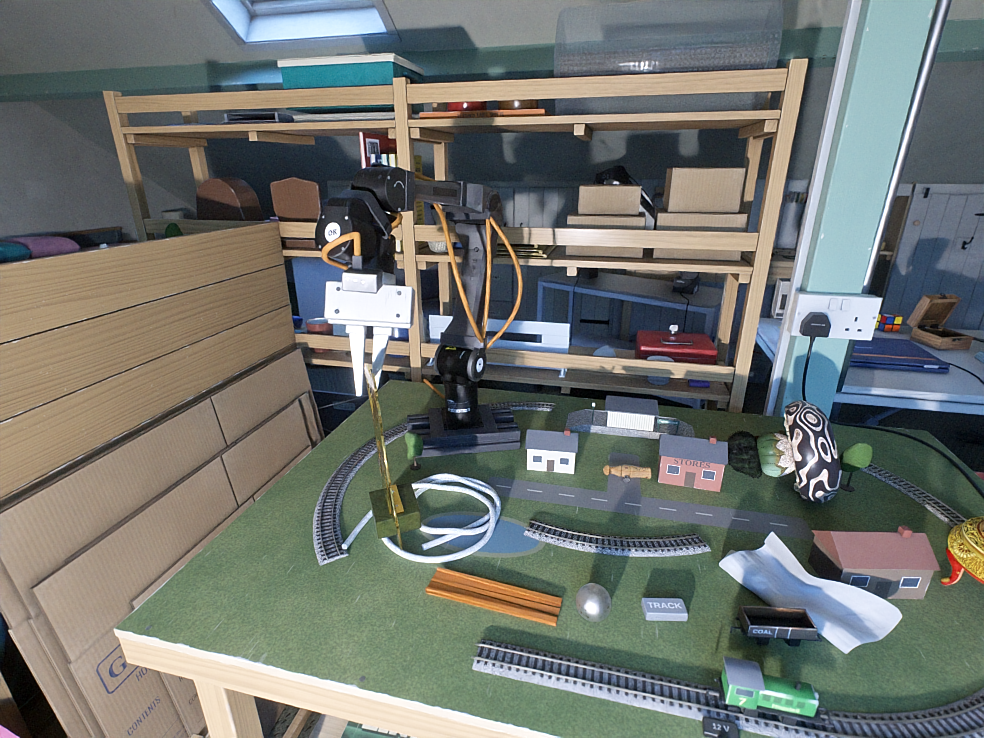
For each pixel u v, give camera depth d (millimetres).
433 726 541
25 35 2748
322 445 1026
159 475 1015
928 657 579
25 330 829
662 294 2432
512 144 3145
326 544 751
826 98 2479
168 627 621
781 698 492
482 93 1183
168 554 1006
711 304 2253
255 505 845
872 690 543
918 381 1266
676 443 886
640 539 754
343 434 1068
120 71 2905
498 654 580
